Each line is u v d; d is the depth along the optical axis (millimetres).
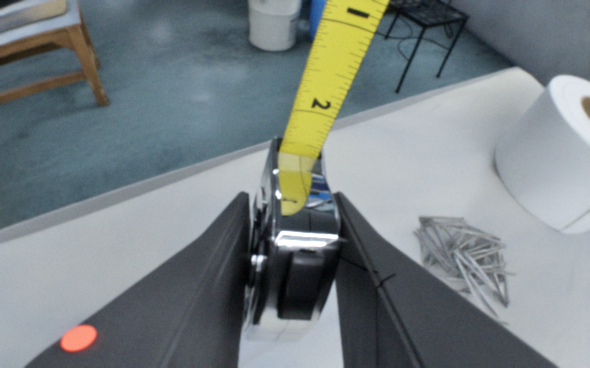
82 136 1344
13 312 196
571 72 1964
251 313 82
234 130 1484
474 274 270
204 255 60
